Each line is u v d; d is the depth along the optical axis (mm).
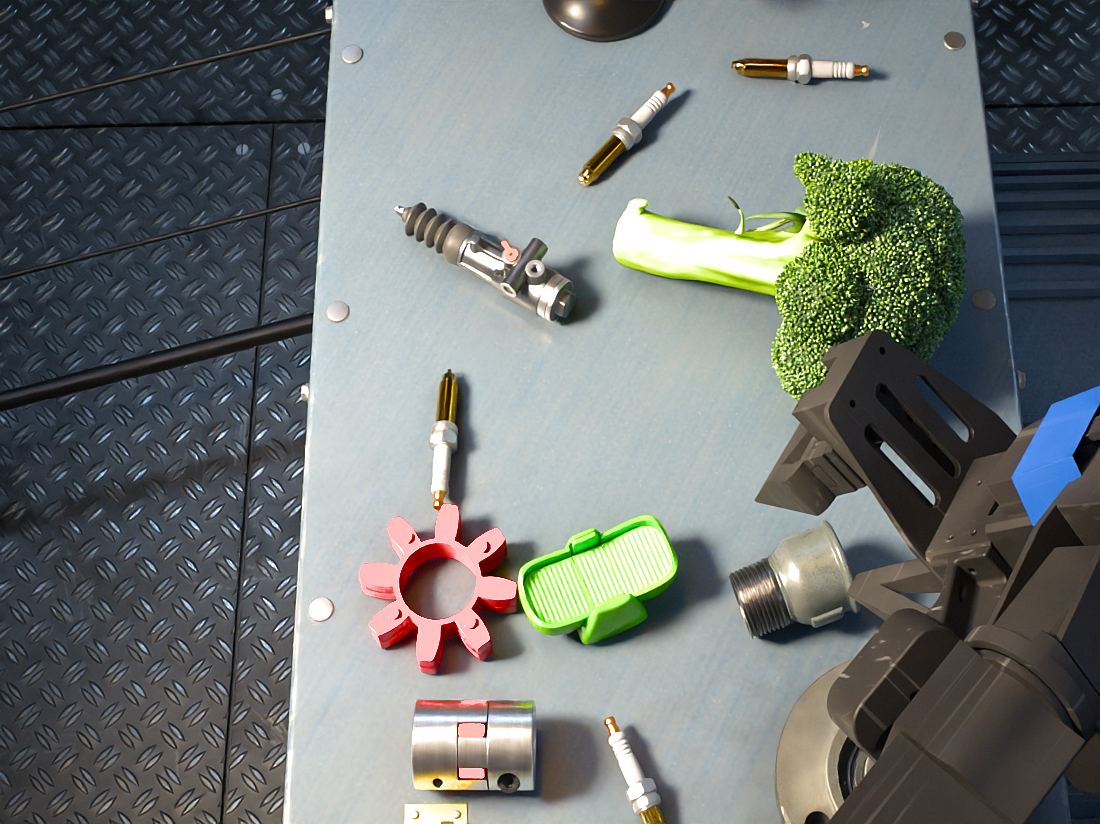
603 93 1102
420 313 1042
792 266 926
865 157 1077
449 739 895
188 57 2197
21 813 1814
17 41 2215
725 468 995
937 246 936
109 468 1970
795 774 892
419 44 1121
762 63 1094
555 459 1001
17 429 1993
